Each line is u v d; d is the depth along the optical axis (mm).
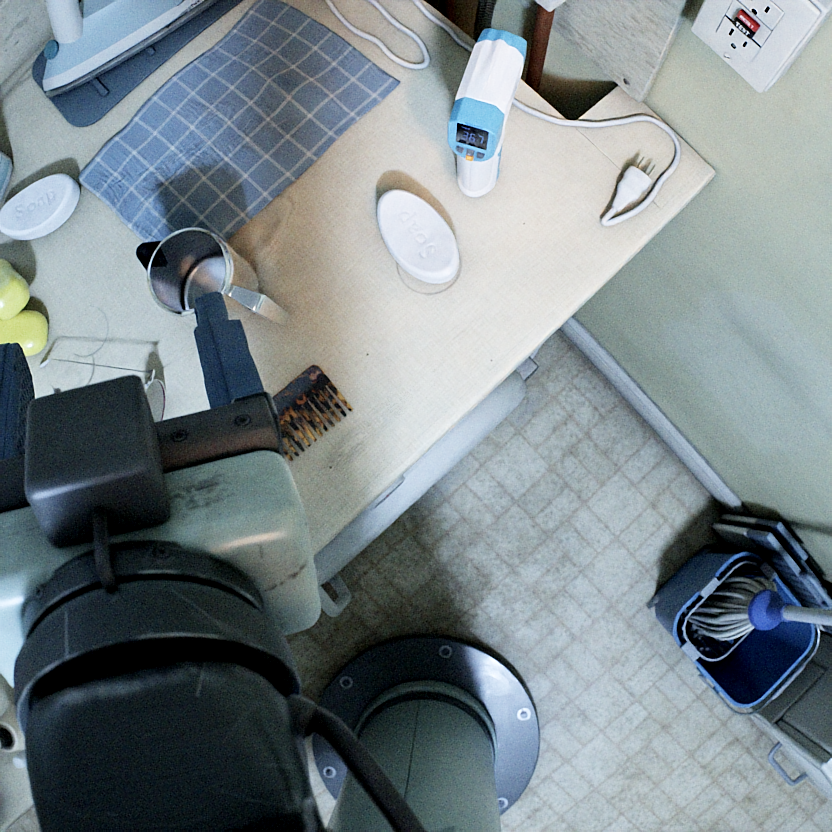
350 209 674
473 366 656
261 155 683
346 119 681
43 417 171
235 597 167
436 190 671
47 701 131
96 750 127
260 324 670
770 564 1313
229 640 148
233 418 203
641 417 1551
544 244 661
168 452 193
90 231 689
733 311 859
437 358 658
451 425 656
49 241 691
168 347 674
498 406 972
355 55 687
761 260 713
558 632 1523
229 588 168
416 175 673
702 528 1523
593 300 1289
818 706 1168
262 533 175
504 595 1537
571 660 1516
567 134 669
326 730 154
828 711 1127
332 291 669
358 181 676
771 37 406
